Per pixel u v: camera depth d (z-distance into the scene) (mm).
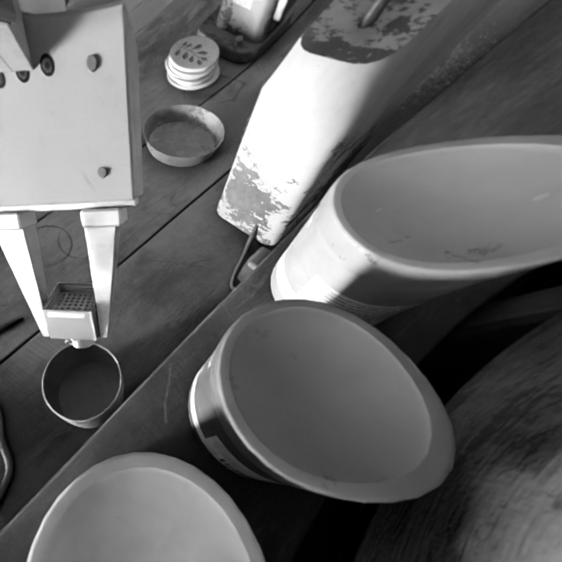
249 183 418
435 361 302
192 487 129
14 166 195
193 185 534
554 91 349
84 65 166
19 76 173
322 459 133
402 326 260
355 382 147
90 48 163
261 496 209
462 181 195
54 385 360
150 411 234
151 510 126
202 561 119
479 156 201
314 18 705
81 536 123
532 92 352
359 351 153
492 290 272
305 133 331
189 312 430
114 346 410
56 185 196
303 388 146
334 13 321
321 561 331
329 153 336
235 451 159
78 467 218
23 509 209
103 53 163
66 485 214
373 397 144
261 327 160
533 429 150
